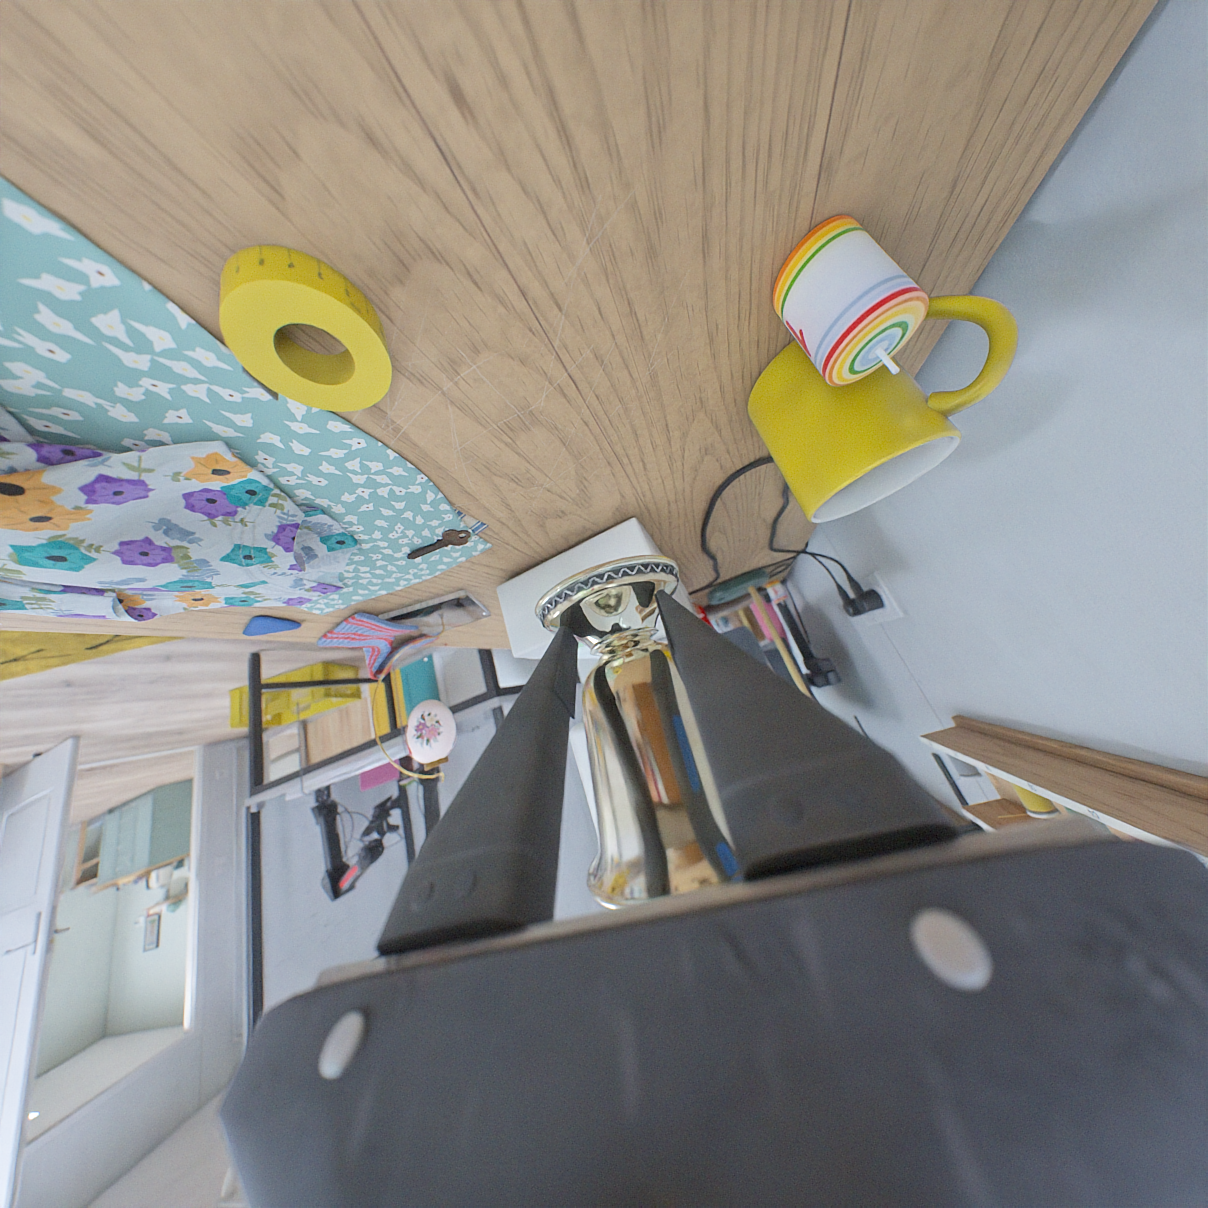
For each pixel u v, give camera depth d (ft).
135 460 0.435
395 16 0.259
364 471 0.613
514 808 0.269
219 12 0.238
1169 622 0.746
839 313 0.471
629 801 0.382
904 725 2.393
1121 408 0.672
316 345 0.426
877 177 0.464
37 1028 5.569
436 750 1.080
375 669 1.326
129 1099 7.481
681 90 0.338
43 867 6.294
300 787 5.155
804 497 0.691
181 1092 8.032
